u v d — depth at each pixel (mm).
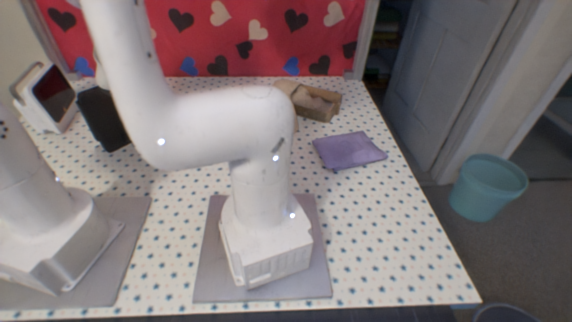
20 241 401
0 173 331
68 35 858
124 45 228
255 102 294
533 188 1868
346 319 416
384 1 2593
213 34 874
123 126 665
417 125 1997
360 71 944
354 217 547
